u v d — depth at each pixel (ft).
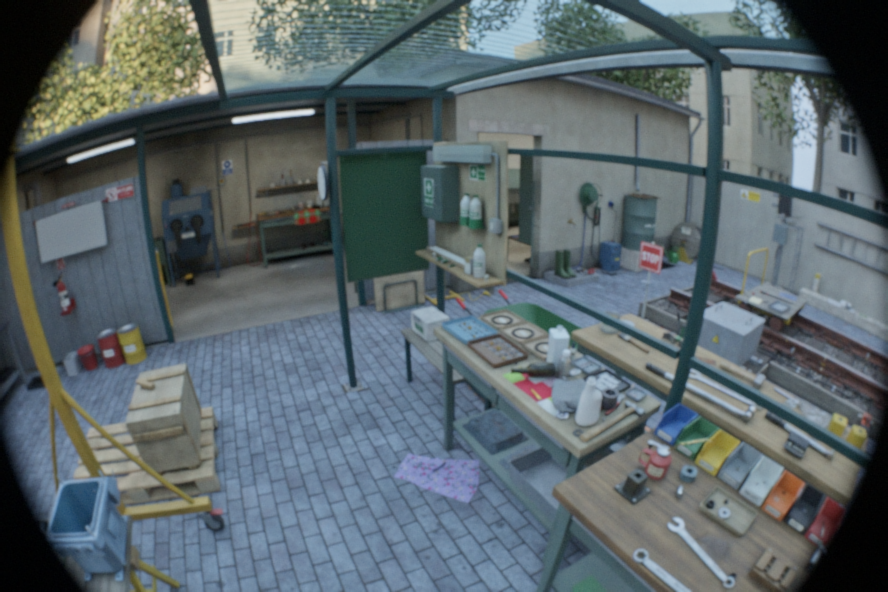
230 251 22.576
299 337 13.751
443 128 15.921
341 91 8.172
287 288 18.663
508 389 5.584
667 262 22.261
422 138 17.823
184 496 5.434
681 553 2.776
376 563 5.722
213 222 20.275
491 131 15.662
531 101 16.006
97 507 2.981
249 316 15.534
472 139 15.444
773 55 2.769
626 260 20.608
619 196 20.213
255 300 17.252
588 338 7.098
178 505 5.430
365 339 13.616
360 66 5.944
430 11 3.512
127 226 11.142
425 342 10.045
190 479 6.518
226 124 18.489
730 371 5.640
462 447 8.588
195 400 8.191
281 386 10.806
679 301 14.405
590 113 17.616
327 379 11.214
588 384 4.537
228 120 17.299
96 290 11.105
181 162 19.345
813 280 15.877
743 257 20.442
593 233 19.985
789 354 9.883
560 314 15.230
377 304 15.620
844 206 2.266
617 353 6.525
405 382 11.098
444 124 15.779
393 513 6.799
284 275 20.656
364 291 16.261
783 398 4.675
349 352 10.400
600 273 20.049
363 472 7.845
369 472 7.834
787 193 2.880
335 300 17.027
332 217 9.126
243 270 21.946
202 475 6.666
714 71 3.232
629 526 3.237
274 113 16.057
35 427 7.257
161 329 12.875
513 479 6.617
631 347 6.696
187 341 13.345
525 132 16.371
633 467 4.010
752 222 19.307
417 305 16.287
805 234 15.910
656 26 2.663
